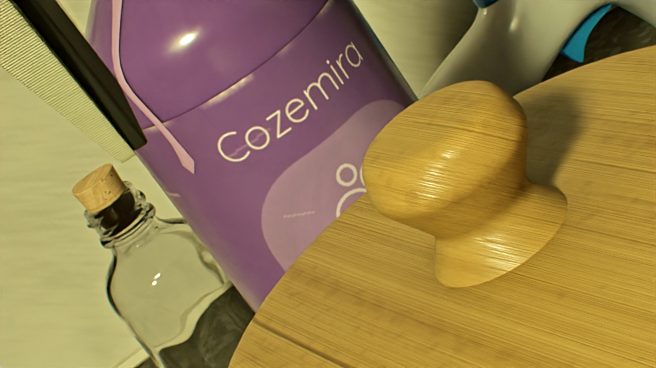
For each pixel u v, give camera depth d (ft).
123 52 1.191
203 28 1.167
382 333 0.811
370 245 0.908
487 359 0.735
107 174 1.597
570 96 0.923
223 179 1.217
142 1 1.188
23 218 1.972
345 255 0.918
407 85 1.296
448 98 0.802
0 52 0.559
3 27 0.551
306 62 1.196
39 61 0.569
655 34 1.969
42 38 0.568
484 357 0.738
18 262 1.983
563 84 0.945
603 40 2.044
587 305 0.725
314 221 1.227
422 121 0.796
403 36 2.056
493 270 0.788
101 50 1.212
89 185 1.599
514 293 0.767
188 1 1.174
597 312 0.716
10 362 2.011
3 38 0.555
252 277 1.275
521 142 0.775
